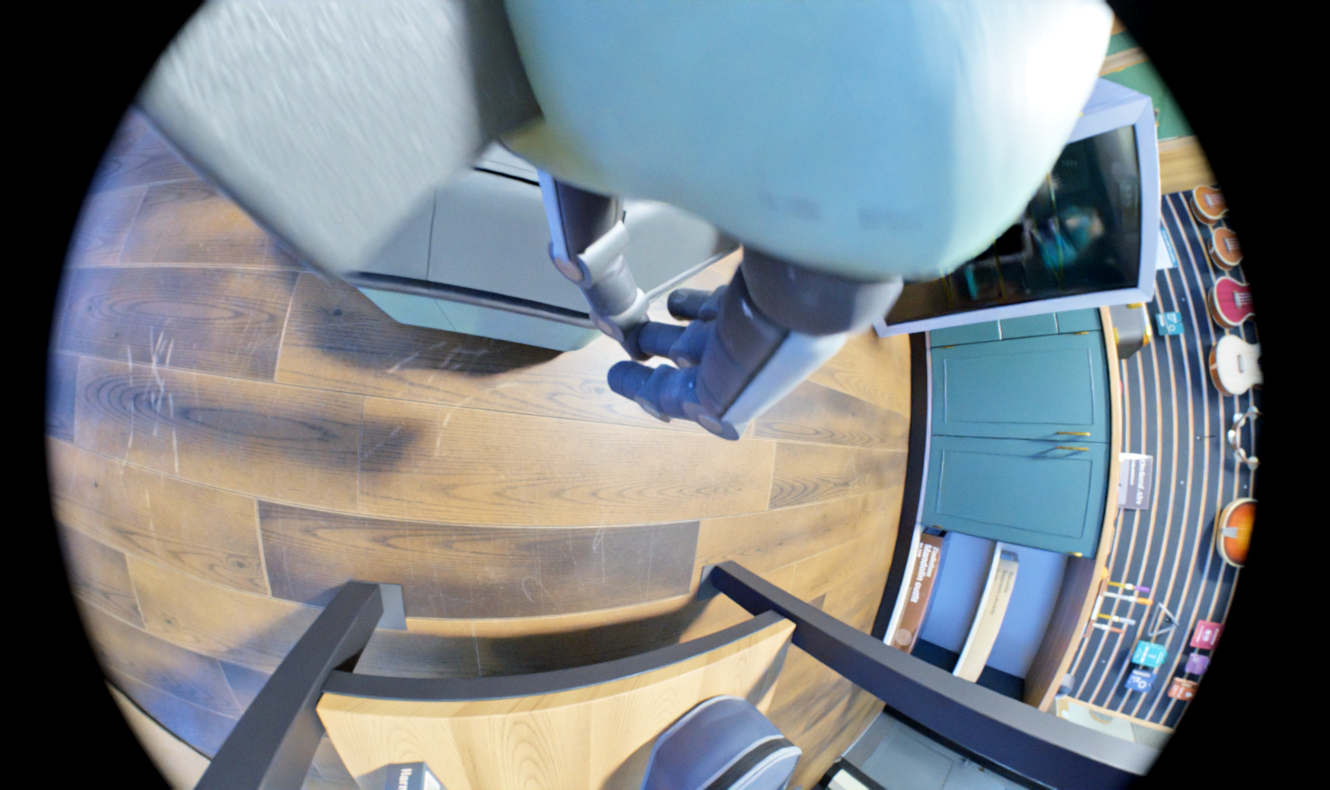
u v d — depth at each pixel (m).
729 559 0.545
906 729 1.419
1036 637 0.520
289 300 0.212
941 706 0.144
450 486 0.328
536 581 0.376
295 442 0.225
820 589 0.731
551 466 0.391
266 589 0.180
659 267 0.231
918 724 1.382
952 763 0.865
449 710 0.150
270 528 0.197
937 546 0.892
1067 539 0.407
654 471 0.465
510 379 0.365
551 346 0.323
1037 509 0.528
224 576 0.142
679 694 0.245
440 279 0.167
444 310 0.215
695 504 0.503
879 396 0.883
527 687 0.202
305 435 0.233
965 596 0.906
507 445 0.363
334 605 0.196
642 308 0.119
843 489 0.757
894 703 0.187
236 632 0.134
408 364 0.302
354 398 0.268
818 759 1.044
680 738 0.217
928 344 0.996
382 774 0.098
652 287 0.244
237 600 0.148
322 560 0.234
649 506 0.461
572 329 0.253
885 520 0.960
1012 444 0.648
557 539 0.393
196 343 0.132
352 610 0.203
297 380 0.227
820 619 0.329
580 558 0.408
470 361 0.340
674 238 0.218
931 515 0.902
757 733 0.204
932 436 0.950
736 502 0.549
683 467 0.490
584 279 0.093
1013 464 0.636
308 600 0.214
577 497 0.407
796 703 0.753
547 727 0.179
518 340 0.306
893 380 0.962
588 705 0.198
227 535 0.156
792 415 0.627
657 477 0.467
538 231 0.162
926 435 1.019
